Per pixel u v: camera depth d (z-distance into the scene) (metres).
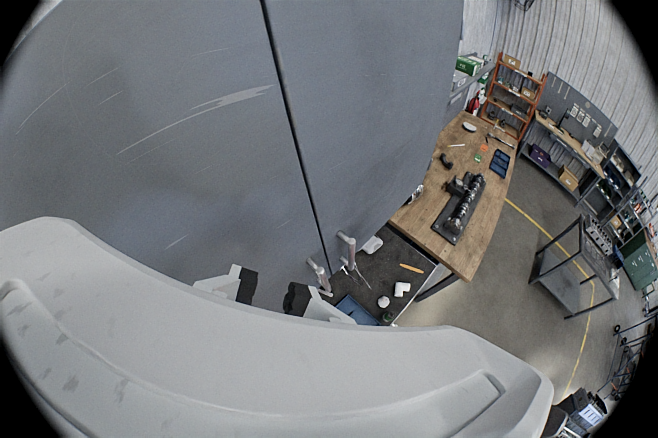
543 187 2.040
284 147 0.167
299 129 0.166
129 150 0.077
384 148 0.299
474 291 1.495
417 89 0.265
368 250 0.938
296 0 0.087
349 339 0.054
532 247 1.580
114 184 0.077
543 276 1.152
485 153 1.314
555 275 1.156
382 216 0.510
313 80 0.143
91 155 0.057
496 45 1.824
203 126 0.107
